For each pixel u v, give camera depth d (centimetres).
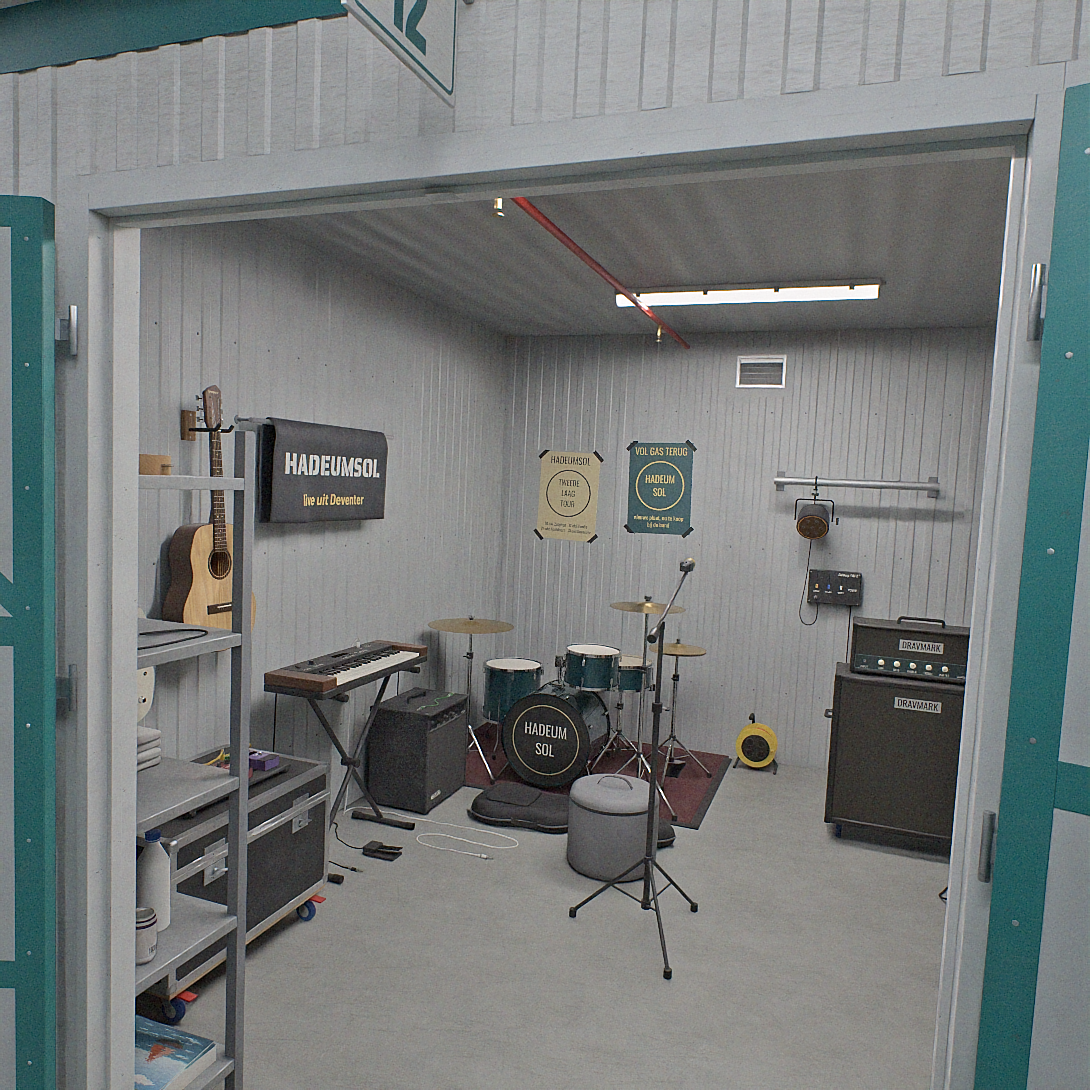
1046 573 95.3
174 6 145.4
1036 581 96.0
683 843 403.3
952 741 389.4
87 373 157.5
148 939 198.3
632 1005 275.6
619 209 302.2
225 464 329.8
